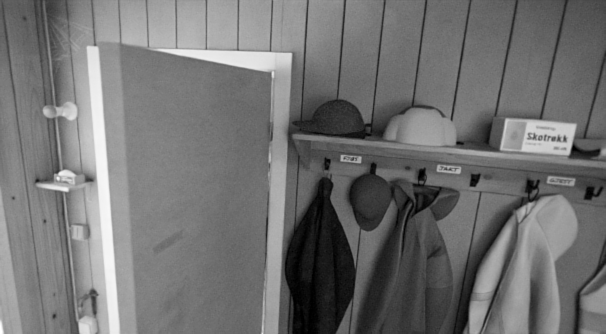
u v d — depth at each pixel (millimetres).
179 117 849
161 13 1523
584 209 1262
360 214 1404
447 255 1360
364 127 1289
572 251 1302
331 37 1361
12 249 1673
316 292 1482
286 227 1589
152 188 781
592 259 1291
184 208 918
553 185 1254
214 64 982
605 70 1159
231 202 1203
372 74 1351
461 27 1239
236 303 1359
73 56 1688
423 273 1348
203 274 1065
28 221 1733
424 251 1338
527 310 1255
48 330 1914
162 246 843
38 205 1774
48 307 1898
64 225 1935
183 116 865
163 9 1516
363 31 1326
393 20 1291
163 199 825
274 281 1654
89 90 1707
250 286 1494
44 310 1876
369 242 1501
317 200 1452
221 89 1039
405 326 1394
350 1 1315
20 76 1616
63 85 1741
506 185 1294
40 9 1669
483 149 1103
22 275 1736
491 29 1217
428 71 1297
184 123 873
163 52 763
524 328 1259
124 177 703
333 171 1455
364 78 1362
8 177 1616
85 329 2001
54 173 1840
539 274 1252
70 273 2020
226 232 1192
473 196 1351
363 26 1322
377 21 1306
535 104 1231
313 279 1492
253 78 1263
